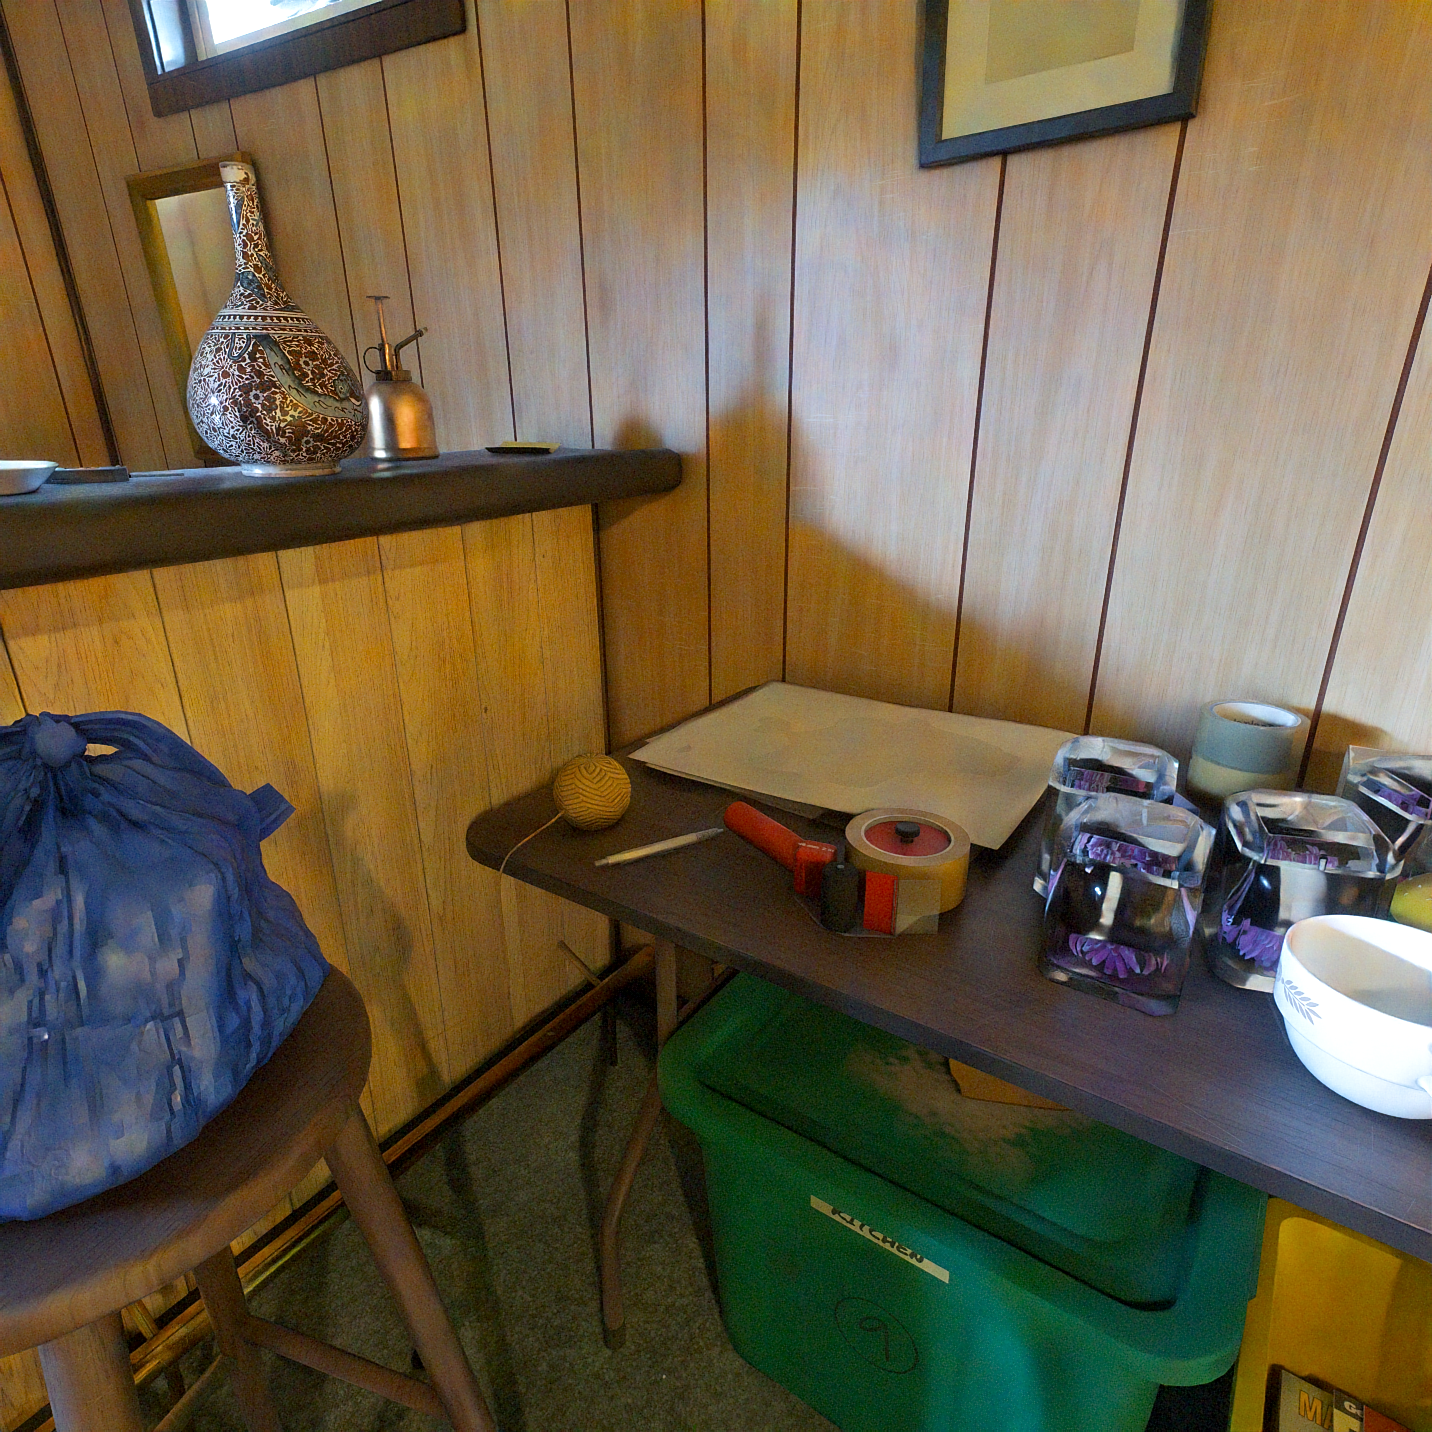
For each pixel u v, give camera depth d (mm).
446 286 1540
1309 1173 523
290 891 1155
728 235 1222
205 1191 516
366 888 1251
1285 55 860
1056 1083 590
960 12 987
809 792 960
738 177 1190
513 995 1549
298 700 1112
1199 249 936
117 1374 511
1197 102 899
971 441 1118
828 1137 967
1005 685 1184
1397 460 896
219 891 523
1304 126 866
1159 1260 838
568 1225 1337
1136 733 1108
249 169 929
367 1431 1089
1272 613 991
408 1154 1235
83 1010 493
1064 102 960
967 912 772
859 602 1269
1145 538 1039
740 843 889
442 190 1483
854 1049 1093
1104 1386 822
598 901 803
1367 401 896
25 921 484
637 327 1346
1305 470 939
